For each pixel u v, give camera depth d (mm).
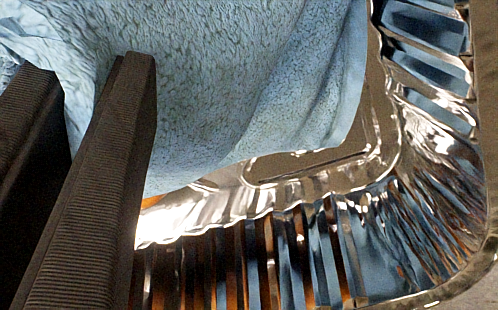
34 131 54
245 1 92
